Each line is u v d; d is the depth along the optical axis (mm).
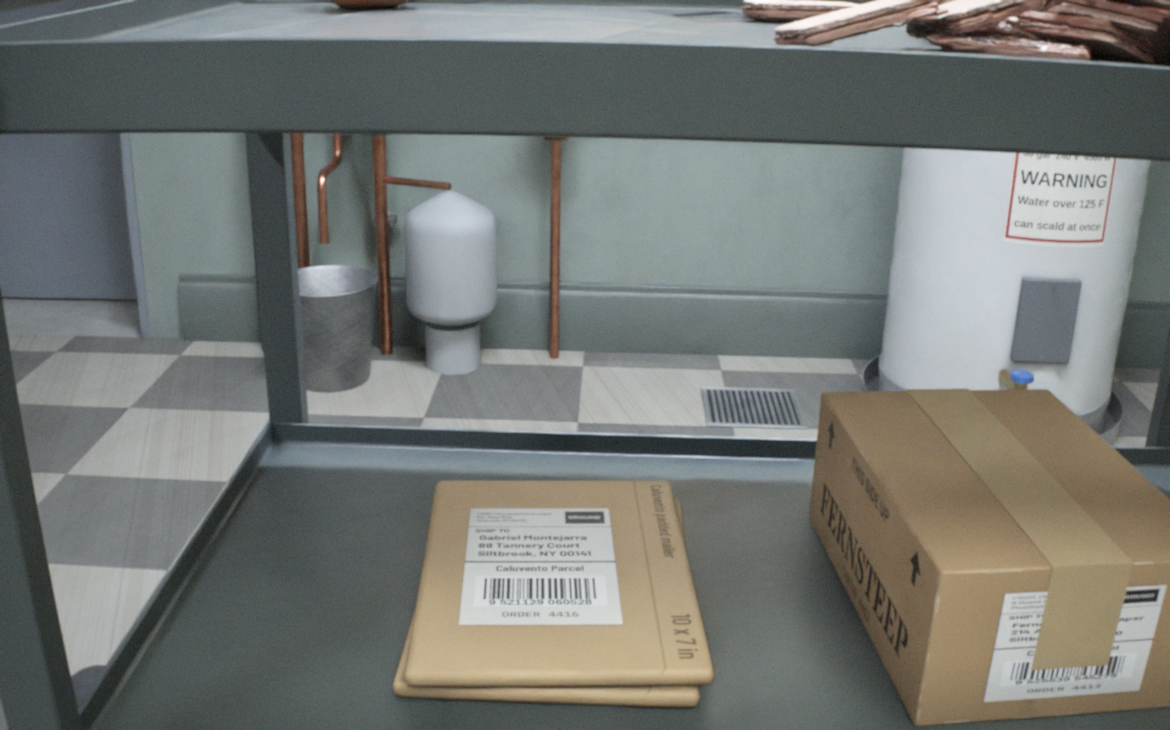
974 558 635
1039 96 442
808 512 904
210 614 756
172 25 702
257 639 732
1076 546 646
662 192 2570
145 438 2214
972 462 747
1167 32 604
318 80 450
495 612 725
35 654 529
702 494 930
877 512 729
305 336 2385
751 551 848
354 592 787
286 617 756
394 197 2595
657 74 445
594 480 950
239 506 896
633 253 2624
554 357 2646
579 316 2664
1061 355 2104
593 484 891
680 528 838
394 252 2642
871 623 741
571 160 2551
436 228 2394
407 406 2383
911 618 667
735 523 887
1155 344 2638
